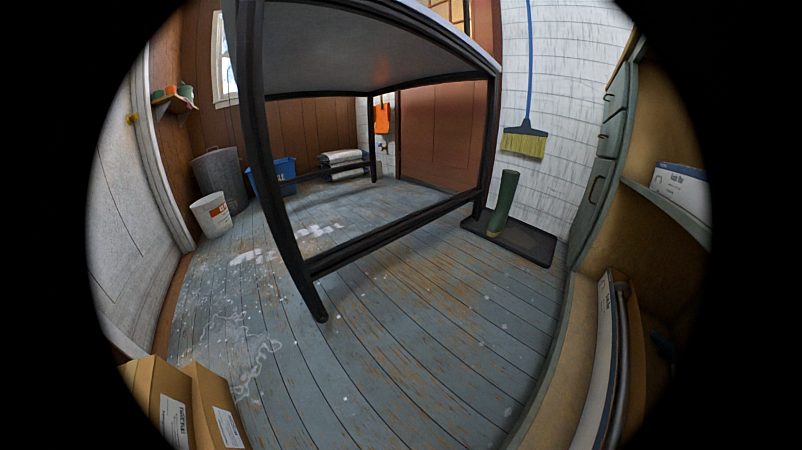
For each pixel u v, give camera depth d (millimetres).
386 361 402
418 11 258
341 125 1912
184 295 466
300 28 272
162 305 364
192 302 451
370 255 786
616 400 94
